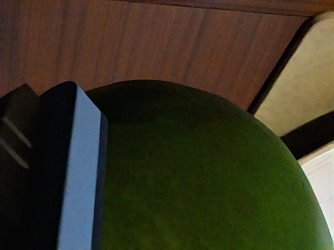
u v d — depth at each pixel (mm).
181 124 113
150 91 122
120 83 128
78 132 92
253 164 113
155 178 104
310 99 307
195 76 297
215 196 105
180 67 292
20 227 78
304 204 118
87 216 83
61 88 102
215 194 105
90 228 82
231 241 103
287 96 304
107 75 292
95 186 88
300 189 119
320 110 313
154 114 114
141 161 106
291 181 118
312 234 115
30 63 283
